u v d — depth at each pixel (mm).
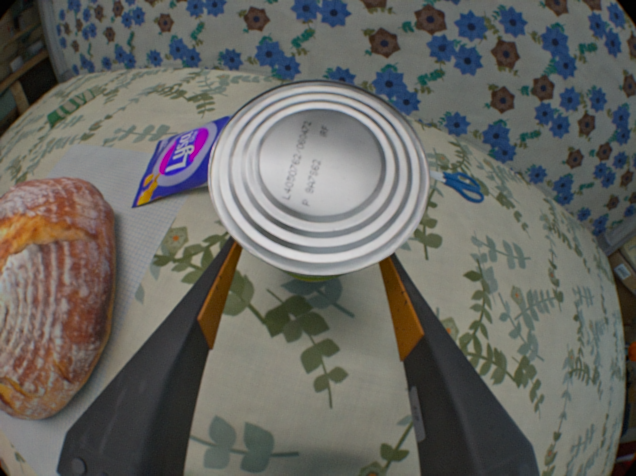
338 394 159
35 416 60
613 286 297
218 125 220
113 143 254
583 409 145
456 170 327
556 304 232
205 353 70
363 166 76
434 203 277
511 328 205
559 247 298
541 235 299
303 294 196
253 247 71
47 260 92
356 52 317
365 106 81
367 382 166
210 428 130
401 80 335
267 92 81
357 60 329
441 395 53
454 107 338
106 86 351
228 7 276
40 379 68
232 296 185
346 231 72
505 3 151
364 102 82
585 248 328
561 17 109
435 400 54
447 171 319
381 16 252
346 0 243
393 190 75
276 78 391
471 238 259
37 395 64
